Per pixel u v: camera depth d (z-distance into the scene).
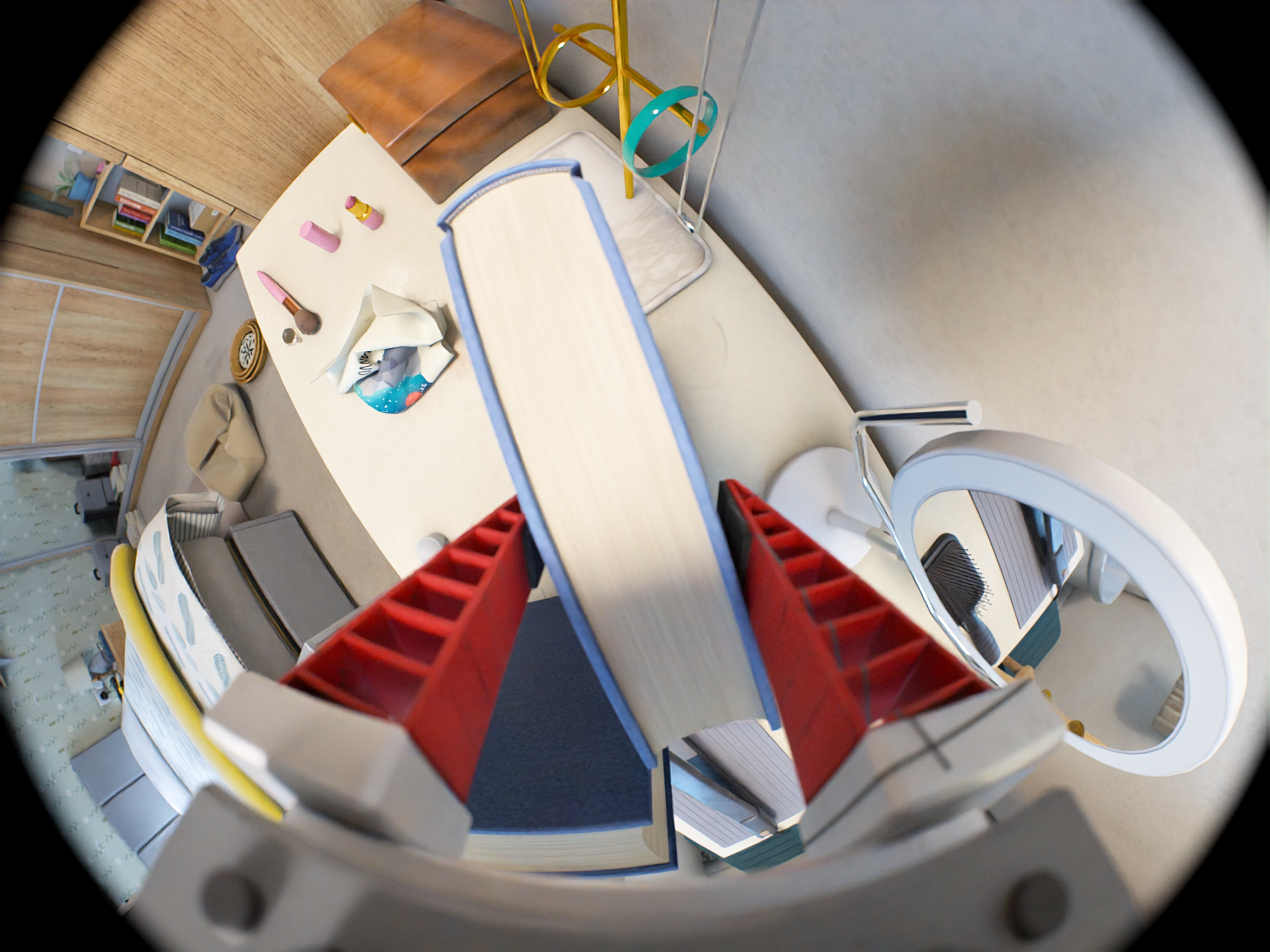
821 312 0.279
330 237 0.277
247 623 0.671
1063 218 0.069
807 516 0.302
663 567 0.085
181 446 1.075
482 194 0.076
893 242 0.163
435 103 0.189
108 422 0.737
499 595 0.069
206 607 0.568
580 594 0.086
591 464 0.083
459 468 0.317
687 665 0.088
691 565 0.085
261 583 0.787
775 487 0.306
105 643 0.596
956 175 0.100
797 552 0.083
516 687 0.190
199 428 0.884
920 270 0.160
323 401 0.311
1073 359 0.101
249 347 1.008
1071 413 0.115
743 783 0.348
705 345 0.307
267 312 0.300
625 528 0.085
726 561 0.082
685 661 0.088
